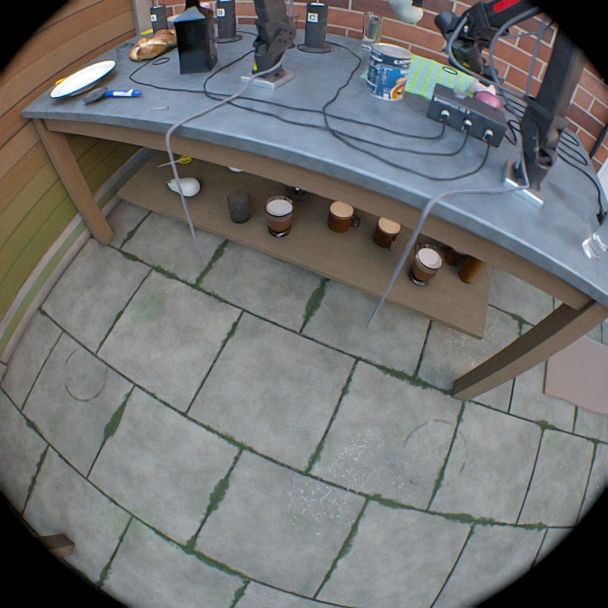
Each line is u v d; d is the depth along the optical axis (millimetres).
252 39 819
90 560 660
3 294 947
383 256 1159
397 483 927
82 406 989
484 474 923
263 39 553
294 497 902
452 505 871
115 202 1480
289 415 1047
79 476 846
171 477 904
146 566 703
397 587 707
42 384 1005
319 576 745
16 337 1063
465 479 920
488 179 498
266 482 925
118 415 992
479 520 825
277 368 1129
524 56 656
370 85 606
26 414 924
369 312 1253
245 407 1053
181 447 963
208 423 1015
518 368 747
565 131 710
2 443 826
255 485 917
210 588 691
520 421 1022
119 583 632
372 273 1121
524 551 711
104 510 795
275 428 1021
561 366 1130
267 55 559
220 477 922
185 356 1131
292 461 966
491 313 1270
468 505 865
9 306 1003
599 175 951
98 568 649
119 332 1157
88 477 853
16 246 960
